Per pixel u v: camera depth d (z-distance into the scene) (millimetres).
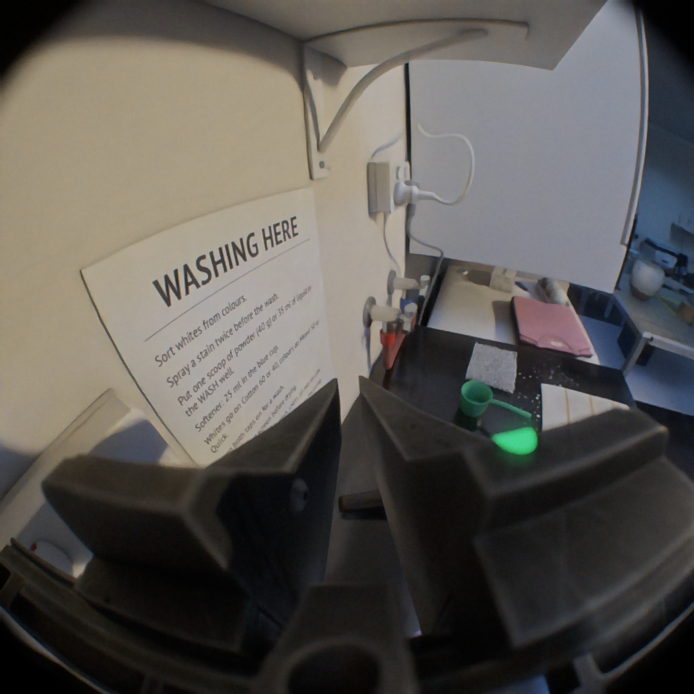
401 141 449
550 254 477
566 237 441
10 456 56
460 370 541
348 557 280
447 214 529
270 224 198
